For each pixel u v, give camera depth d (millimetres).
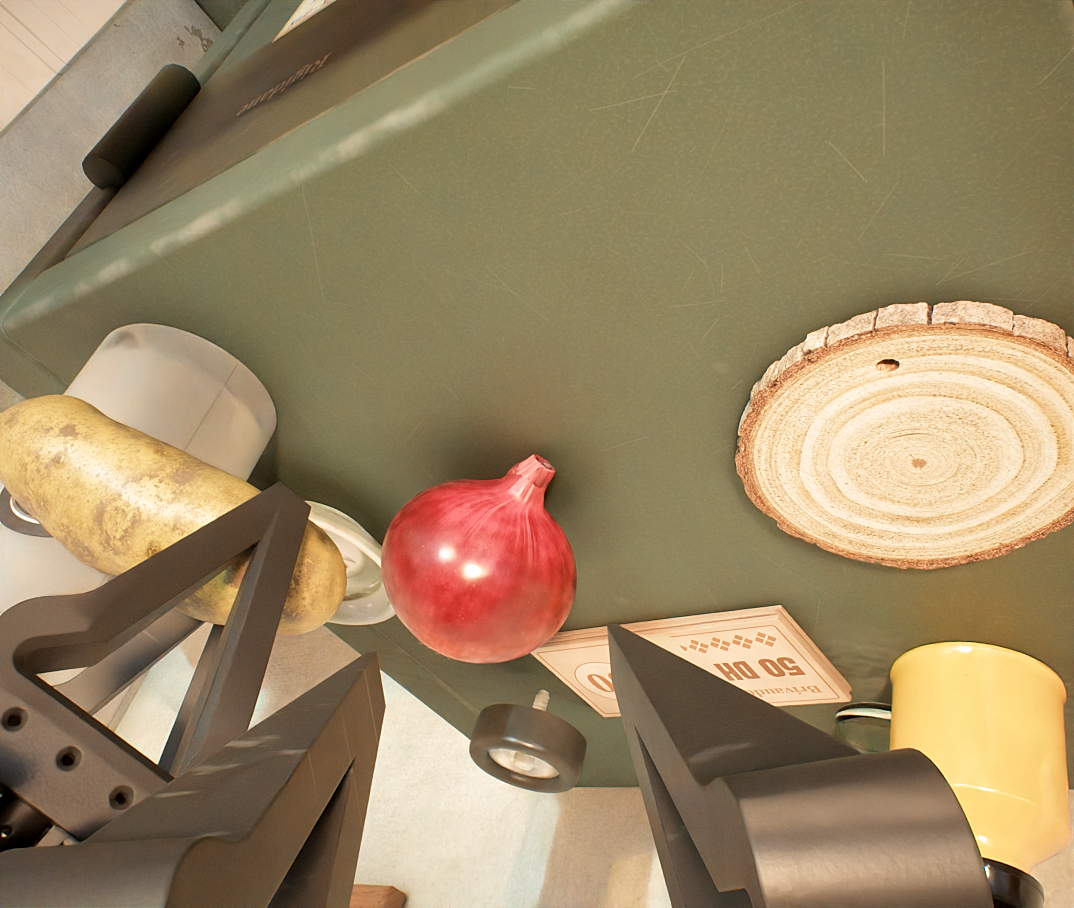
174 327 421
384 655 606
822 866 93
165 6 1410
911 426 341
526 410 402
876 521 382
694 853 137
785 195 298
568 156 307
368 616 523
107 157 506
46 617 208
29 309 442
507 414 407
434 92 308
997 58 255
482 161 317
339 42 434
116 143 512
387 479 464
